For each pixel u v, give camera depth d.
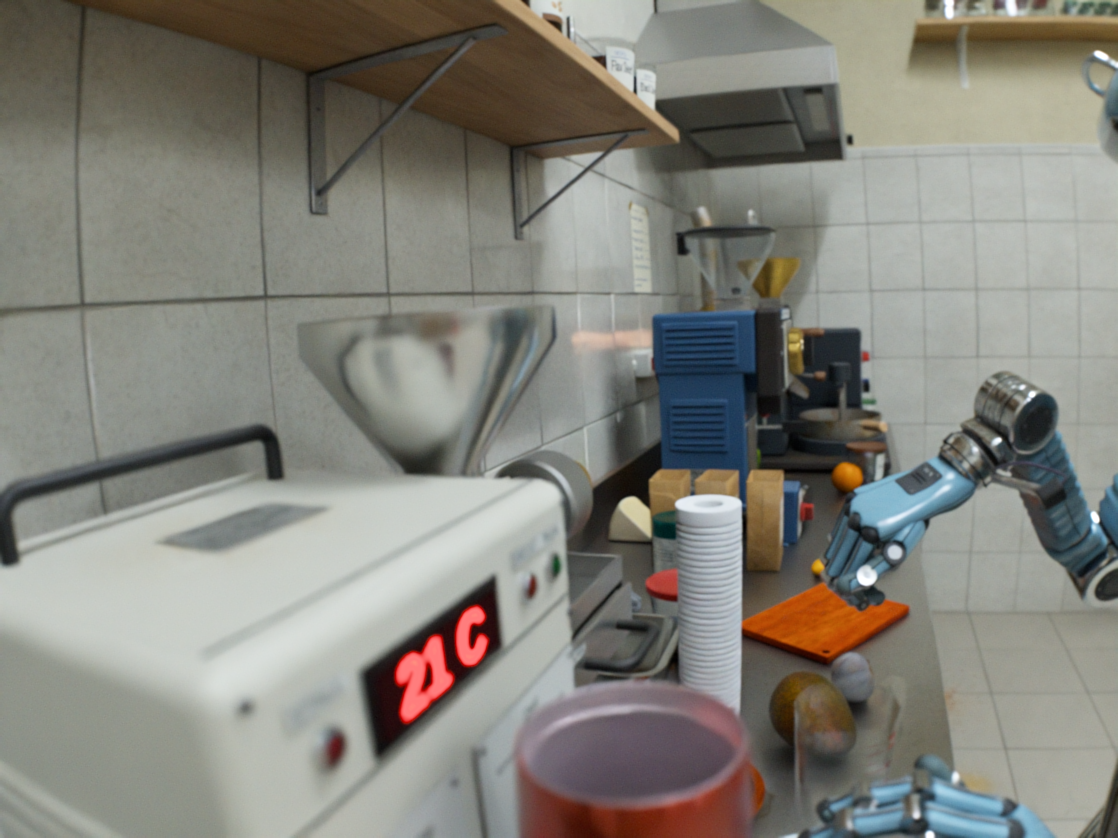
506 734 0.325
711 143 2.299
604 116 0.984
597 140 1.131
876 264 2.674
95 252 0.486
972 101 2.439
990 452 0.668
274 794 0.190
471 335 0.403
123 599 0.231
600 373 1.532
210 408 0.603
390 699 0.242
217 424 0.611
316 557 0.278
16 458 0.427
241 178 0.626
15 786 0.230
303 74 0.693
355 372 0.407
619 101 0.910
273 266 0.672
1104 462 2.453
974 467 0.666
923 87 2.497
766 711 0.767
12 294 0.421
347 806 0.221
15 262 0.422
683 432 1.471
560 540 0.392
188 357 0.579
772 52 1.551
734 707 0.711
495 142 1.095
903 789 0.377
